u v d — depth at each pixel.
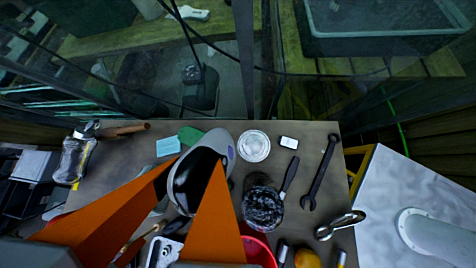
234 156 0.137
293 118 0.756
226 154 0.118
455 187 0.325
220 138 0.119
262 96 1.207
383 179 0.361
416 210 0.318
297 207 0.271
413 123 0.627
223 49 1.471
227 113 1.205
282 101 0.779
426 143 0.569
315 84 0.782
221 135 0.123
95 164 0.382
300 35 0.352
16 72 0.264
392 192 0.347
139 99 1.177
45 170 0.354
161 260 0.274
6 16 0.648
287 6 0.417
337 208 0.259
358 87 0.998
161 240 0.285
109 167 0.371
